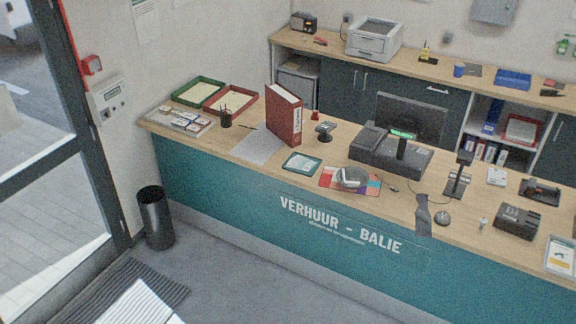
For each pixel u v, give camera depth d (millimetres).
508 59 3619
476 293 2422
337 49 3955
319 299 3012
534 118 3728
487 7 3405
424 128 2378
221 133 2865
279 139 2811
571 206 2345
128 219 3239
